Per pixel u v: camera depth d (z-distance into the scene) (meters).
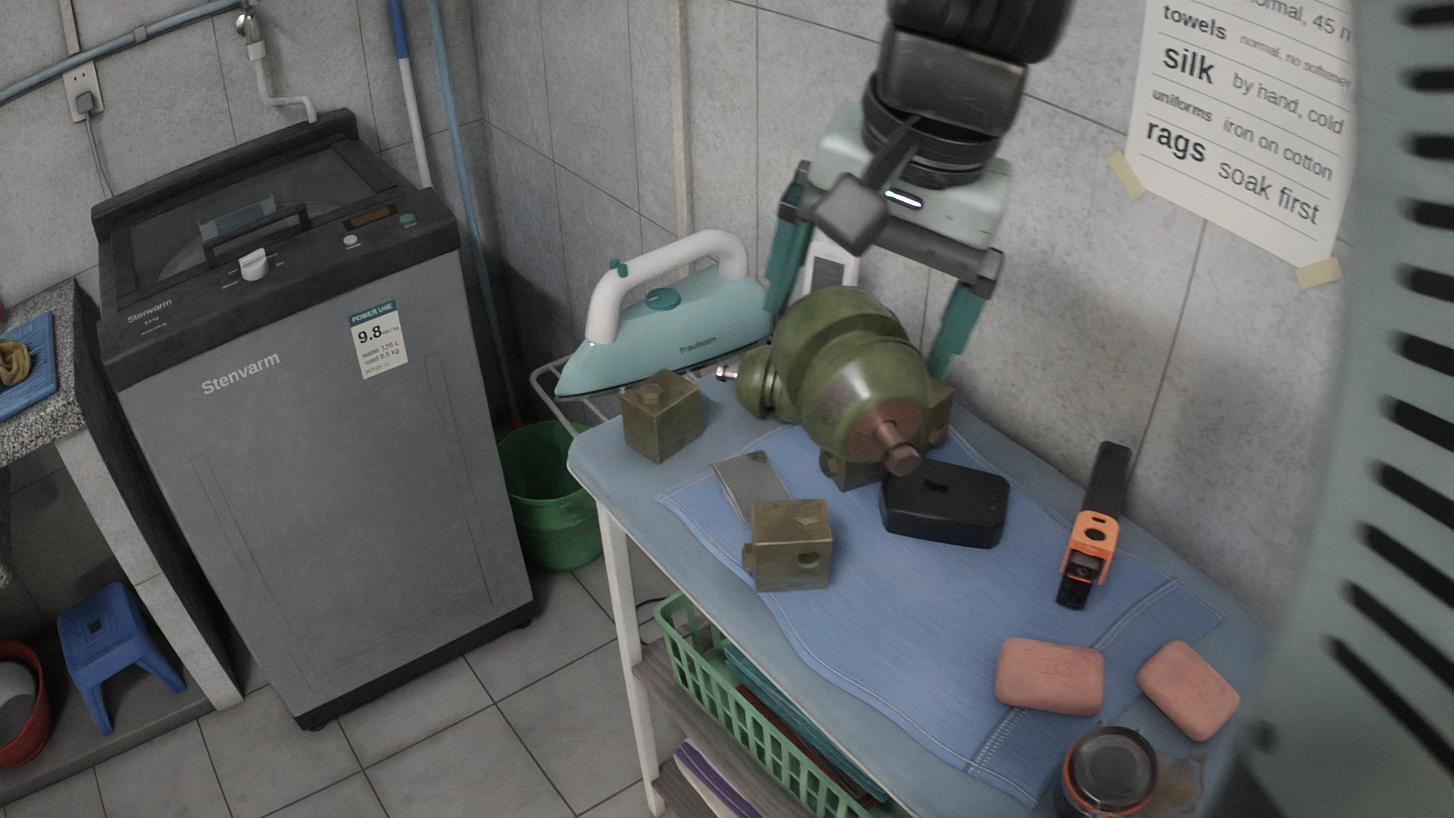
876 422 0.476
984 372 0.969
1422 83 0.064
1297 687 0.087
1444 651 0.061
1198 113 0.631
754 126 1.129
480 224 2.006
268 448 1.220
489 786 1.484
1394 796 0.063
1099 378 0.835
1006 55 0.357
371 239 1.194
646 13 1.218
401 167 1.809
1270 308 0.644
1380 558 0.074
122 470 1.338
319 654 1.461
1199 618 0.726
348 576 1.426
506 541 1.623
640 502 0.879
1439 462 0.065
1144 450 0.817
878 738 0.662
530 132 1.691
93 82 1.267
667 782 1.357
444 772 1.503
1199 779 0.596
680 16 1.139
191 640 1.448
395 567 1.484
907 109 0.375
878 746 0.657
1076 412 0.877
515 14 1.554
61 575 1.653
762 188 1.169
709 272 1.110
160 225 1.336
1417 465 0.069
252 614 1.328
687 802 1.327
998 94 0.364
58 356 1.192
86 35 1.217
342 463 1.319
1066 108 0.743
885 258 1.030
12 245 1.294
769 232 1.195
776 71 1.049
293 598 1.371
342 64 1.606
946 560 0.806
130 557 1.293
